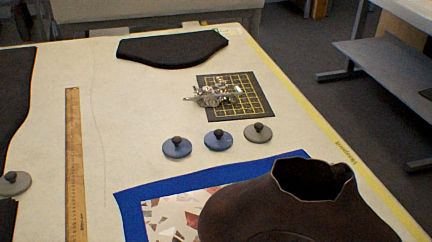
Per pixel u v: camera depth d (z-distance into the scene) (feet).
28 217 2.504
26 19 7.784
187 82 3.852
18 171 2.777
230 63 4.171
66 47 4.440
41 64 4.118
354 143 7.714
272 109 3.493
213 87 3.759
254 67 4.106
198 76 3.923
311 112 3.460
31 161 2.924
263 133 3.152
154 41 4.435
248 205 1.855
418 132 8.013
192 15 6.183
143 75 3.953
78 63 4.142
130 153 3.005
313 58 10.565
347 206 1.691
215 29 4.871
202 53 4.209
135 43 4.390
